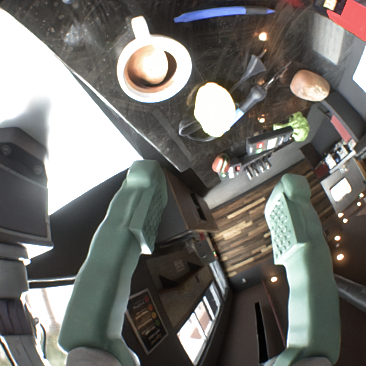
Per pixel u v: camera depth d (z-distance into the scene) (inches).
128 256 2.09
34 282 19.55
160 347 36.10
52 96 7.22
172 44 3.78
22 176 8.11
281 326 59.86
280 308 81.66
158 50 4.06
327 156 93.41
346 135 59.11
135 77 4.73
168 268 74.67
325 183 229.48
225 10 3.66
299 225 2.13
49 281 23.47
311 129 105.15
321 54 6.31
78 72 4.56
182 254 99.28
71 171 14.47
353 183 201.08
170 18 3.94
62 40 2.91
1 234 4.74
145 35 3.28
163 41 3.48
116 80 5.82
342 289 42.46
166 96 5.50
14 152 7.07
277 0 2.97
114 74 5.51
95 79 5.28
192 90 7.99
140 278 52.99
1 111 5.00
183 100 8.45
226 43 5.65
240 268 174.27
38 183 9.81
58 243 30.67
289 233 2.16
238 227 190.42
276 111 12.19
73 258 32.76
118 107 7.21
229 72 7.44
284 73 8.15
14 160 7.48
